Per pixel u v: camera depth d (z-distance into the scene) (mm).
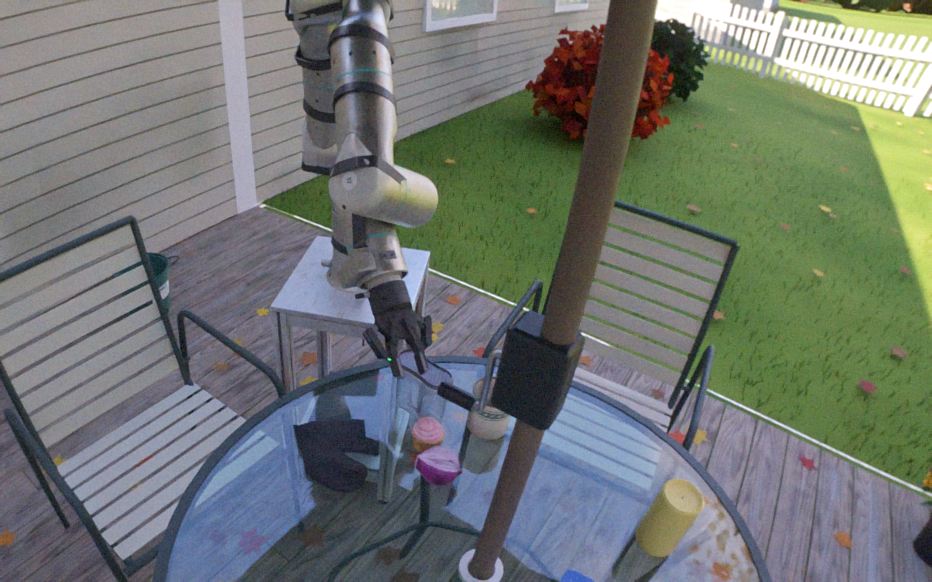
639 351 1619
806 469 1839
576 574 855
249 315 2636
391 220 984
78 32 2198
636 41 376
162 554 897
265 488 1877
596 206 467
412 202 963
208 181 3163
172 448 1484
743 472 1854
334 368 2345
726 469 1871
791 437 1970
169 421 1570
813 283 2802
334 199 918
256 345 2465
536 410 611
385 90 907
